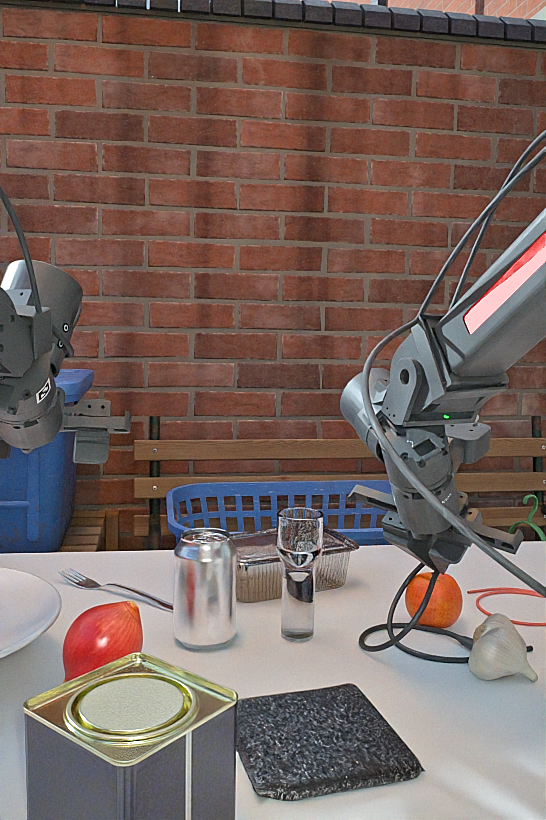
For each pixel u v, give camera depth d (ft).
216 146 5.939
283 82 5.956
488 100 6.235
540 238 1.549
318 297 6.207
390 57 6.063
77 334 5.936
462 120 6.217
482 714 2.102
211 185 5.961
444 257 6.343
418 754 1.900
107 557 3.425
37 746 1.469
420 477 2.048
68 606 2.833
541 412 6.657
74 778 1.399
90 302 5.929
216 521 5.786
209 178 5.962
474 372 1.820
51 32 5.636
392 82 6.093
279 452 5.899
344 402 2.253
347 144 6.097
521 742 1.962
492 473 6.176
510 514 6.175
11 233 5.775
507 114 6.274
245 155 5.980
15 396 1.760
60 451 4.717
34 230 5.791
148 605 2.860
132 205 5.893
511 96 6.261
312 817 1.649
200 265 6.028
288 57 5.944
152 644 2.517
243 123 5.942
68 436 4.877
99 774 1.348
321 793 1.711
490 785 1.775
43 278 1.845
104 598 2.922
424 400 1.899
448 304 6.403
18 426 1.902
